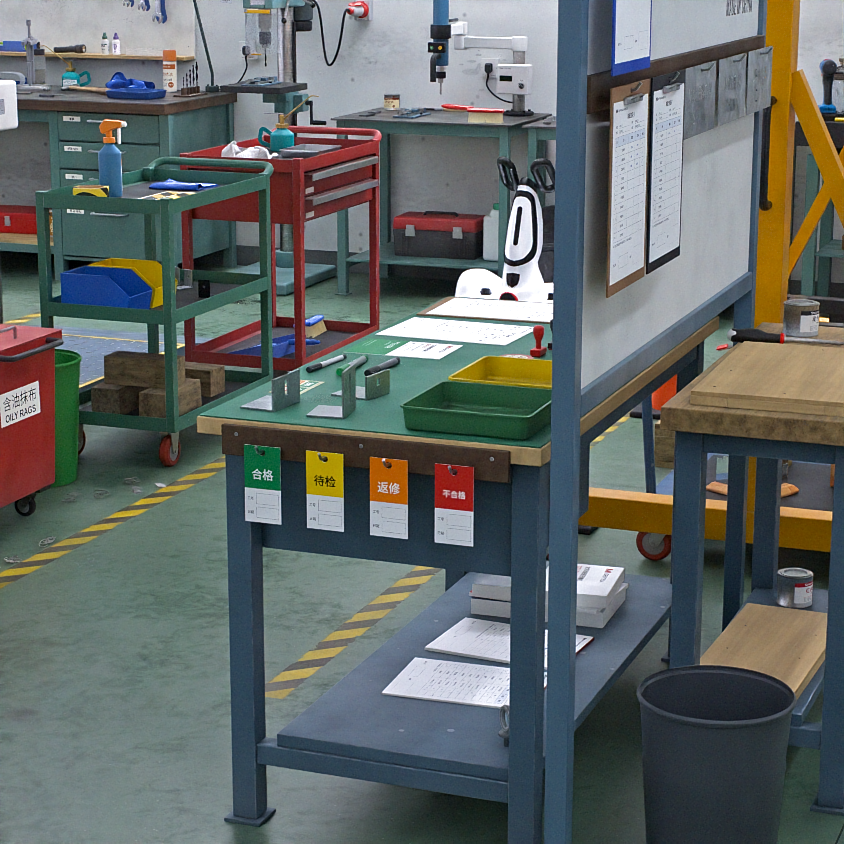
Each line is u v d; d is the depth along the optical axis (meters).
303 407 3.764
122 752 4.249
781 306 4.862
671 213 3.743
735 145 4.394
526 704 3.654
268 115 9.991
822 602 4.614
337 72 9.813
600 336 3.542
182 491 6.185
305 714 3.959
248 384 7.001
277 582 5.339
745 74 4.256
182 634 4.950
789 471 5.766
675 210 3.769
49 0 10.258
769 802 3.603
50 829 3.889
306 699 4.539
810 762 4.205
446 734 3.863
